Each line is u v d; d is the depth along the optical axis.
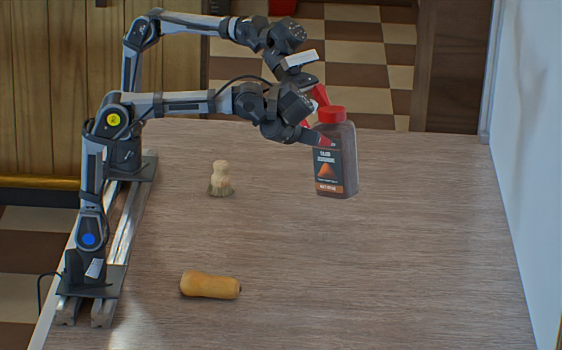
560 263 2.514
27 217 4.685
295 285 2.891
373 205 3.255
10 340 3.966
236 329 2.720
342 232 3.121
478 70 4.202
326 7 6.930
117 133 2.593
